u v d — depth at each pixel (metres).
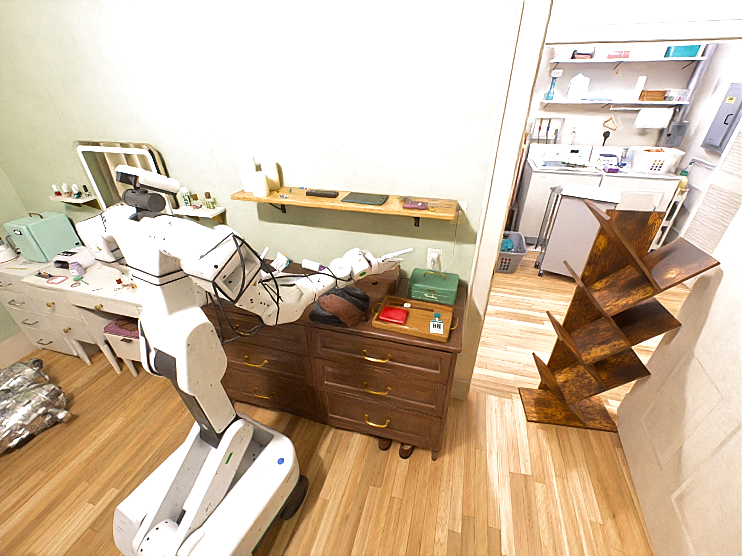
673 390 1.479
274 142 1.581
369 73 1.321
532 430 1.912
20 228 1.979
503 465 1.740
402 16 1.199
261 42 1.371
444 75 1.256
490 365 2.346
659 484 1.456
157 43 1.490
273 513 1.321
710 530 1.151
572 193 2.953
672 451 1.419
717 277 1.334
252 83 1.467
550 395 2.100
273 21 1.319
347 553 1.420
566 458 1.770
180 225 0.800
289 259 1.927
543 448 1.819
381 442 1.782
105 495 1.623
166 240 0.787
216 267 0.782
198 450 1.301
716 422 1.208
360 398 1.638
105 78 1.650
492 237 1.512
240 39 1.387
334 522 1.519
